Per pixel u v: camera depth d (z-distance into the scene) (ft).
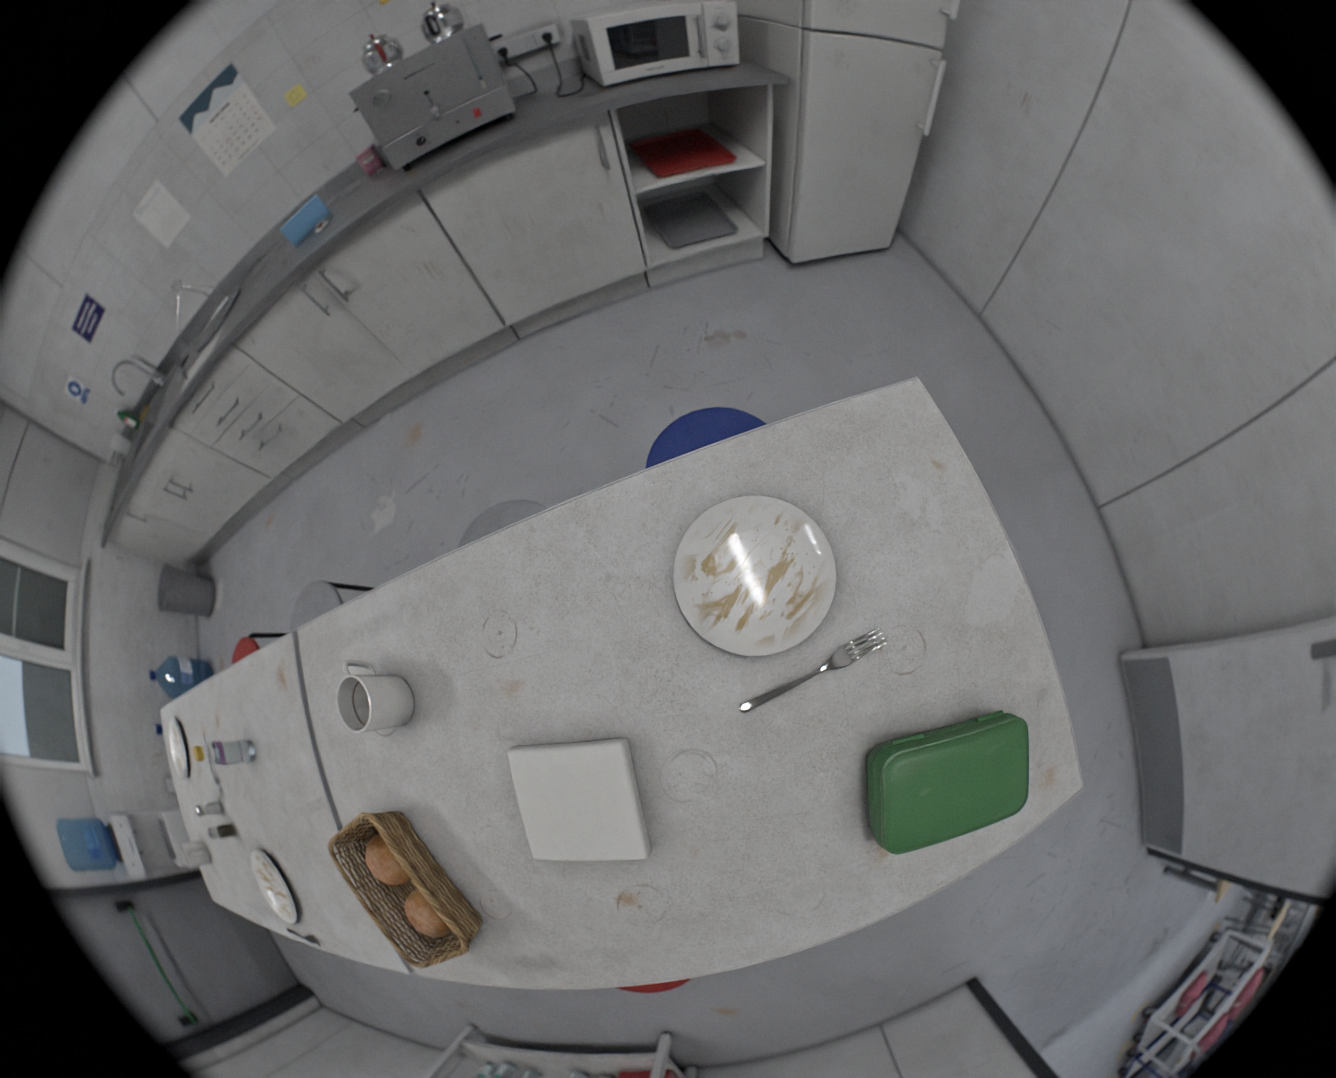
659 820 1.474
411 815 1.531
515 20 1.897
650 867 1.417
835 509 1.742
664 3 1.845
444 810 1.535
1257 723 1.077
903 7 1.364
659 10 1.757
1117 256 2.133
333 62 1.236
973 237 4.022
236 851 1.427
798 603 1.635
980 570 1.604
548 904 1.383
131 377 2.246
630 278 5.050
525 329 5.193
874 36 1.887
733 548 1.727
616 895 1.386
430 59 1.511
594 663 1.670
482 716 1.647
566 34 2.318
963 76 2.206
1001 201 3.195
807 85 2.477
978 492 1.694
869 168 3.617
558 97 2.643
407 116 1.966
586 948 1.305
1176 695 2.355
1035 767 1.328
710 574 1.709
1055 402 4.072
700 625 1.624
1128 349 2.592
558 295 4.663
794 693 1.566
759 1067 2.283
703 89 2.486
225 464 3.832
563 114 2.402
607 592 1.743
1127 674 3.207
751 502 1.734
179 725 1.770
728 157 3.722
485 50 1.677
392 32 1.321
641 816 1.436
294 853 1.454
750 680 1.597
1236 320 1.067
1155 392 2.443
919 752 1.238
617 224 3.969
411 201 2.636
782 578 1.676
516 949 1.305
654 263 4.783
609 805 1.420
